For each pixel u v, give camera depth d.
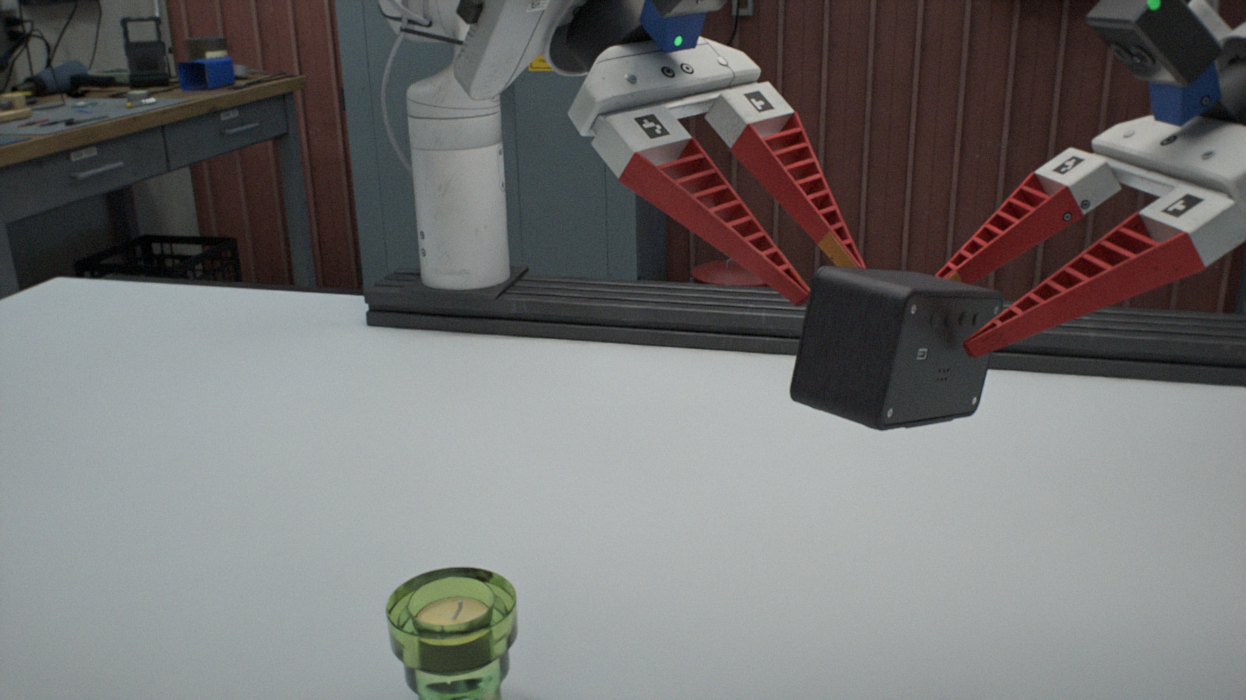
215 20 3.836
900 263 3.584
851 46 3.394
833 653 0.604
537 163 3.235
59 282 1.331
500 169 1.097
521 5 0.503
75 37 3.412
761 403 0.936
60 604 0.662
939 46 3.337
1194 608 0.635
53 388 1.000
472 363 1.040
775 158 0.532
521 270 1.169
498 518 0.756
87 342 1.119
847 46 3.396
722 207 0.493
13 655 0.613
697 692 0.575
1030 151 3.380
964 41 3.300
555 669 0.596
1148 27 0.457
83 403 0.964
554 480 0.808
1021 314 0.468
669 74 0.526
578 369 1.020
